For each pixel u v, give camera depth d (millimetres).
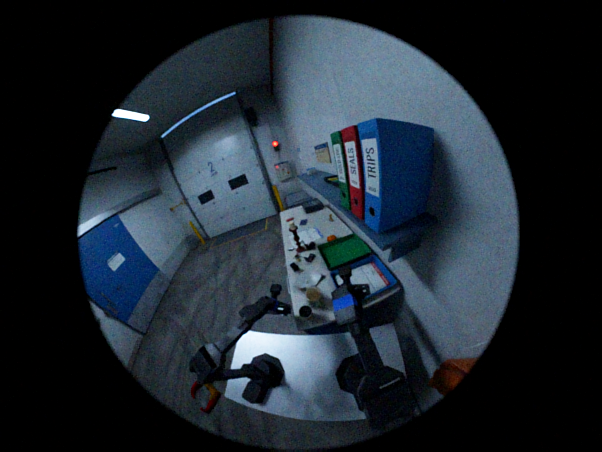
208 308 1718
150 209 2368
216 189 3344
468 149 118
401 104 239
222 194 3472
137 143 1332
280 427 335
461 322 186
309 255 982
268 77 1730
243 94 2066
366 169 296
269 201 3905
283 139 3049
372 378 127
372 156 250
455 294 241
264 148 3101
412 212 341
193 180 2997
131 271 1396
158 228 2623
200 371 167
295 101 1206
